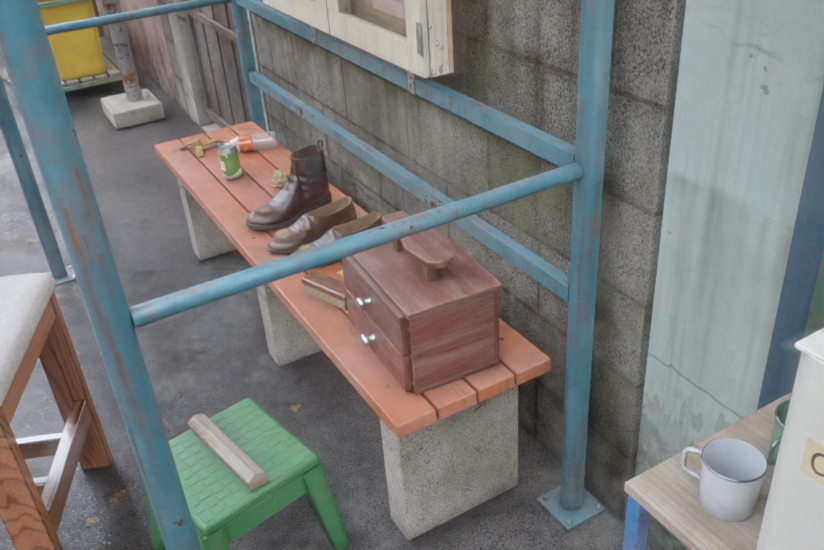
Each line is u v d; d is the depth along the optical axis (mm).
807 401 793
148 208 3655
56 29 2774
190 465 1800
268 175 2769
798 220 1189
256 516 1739
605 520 1973
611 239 1663
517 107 1807
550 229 1844
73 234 1072
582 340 1721
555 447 2141
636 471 1847
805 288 1216
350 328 1955
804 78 1164
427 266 1653
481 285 1683
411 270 1753
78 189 1047
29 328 1766
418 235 1742
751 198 1315
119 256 3284
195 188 2715
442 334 1680
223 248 3233
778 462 861
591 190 1537
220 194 2662
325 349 1918
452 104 1882
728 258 1399
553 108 1694
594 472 2009
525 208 1907
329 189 2640
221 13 3698
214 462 1805
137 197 3764
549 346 2007
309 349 2611
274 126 3371
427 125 2201
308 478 1804
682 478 1120
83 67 5008
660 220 1544
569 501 1977
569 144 1589
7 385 1616
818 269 1185
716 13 1261
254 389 2495
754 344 1409
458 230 2235
